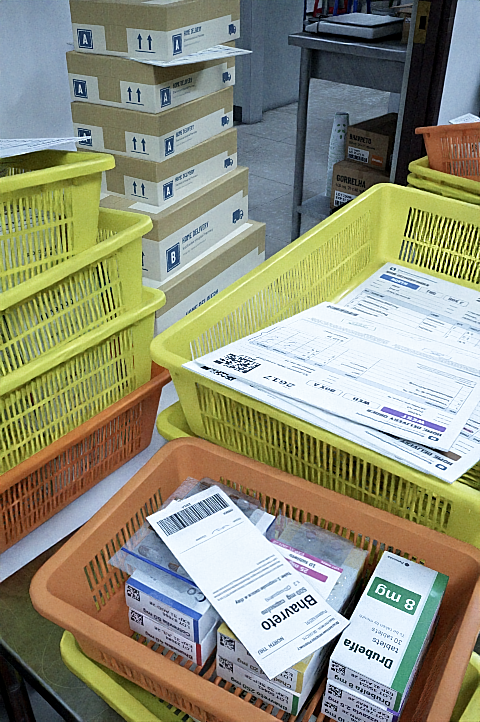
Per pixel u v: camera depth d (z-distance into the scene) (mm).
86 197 614
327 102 5205
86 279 648
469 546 470
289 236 3145
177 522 495
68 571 461
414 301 834
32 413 654
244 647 415
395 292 850
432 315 810
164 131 895
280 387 548
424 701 415
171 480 551
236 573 459
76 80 915
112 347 708
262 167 3940
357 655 412
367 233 879
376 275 883
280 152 4174
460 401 592
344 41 2393
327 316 763
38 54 941
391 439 505
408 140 1998
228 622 427
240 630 423
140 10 827
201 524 494
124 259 677
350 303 829
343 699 420
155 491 534
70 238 618
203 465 554
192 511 504
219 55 883
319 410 528
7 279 584
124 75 874
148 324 739
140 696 531
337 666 410
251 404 544
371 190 866
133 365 823
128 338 723
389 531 489
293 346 647
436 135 1082
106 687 462
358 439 498
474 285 863
